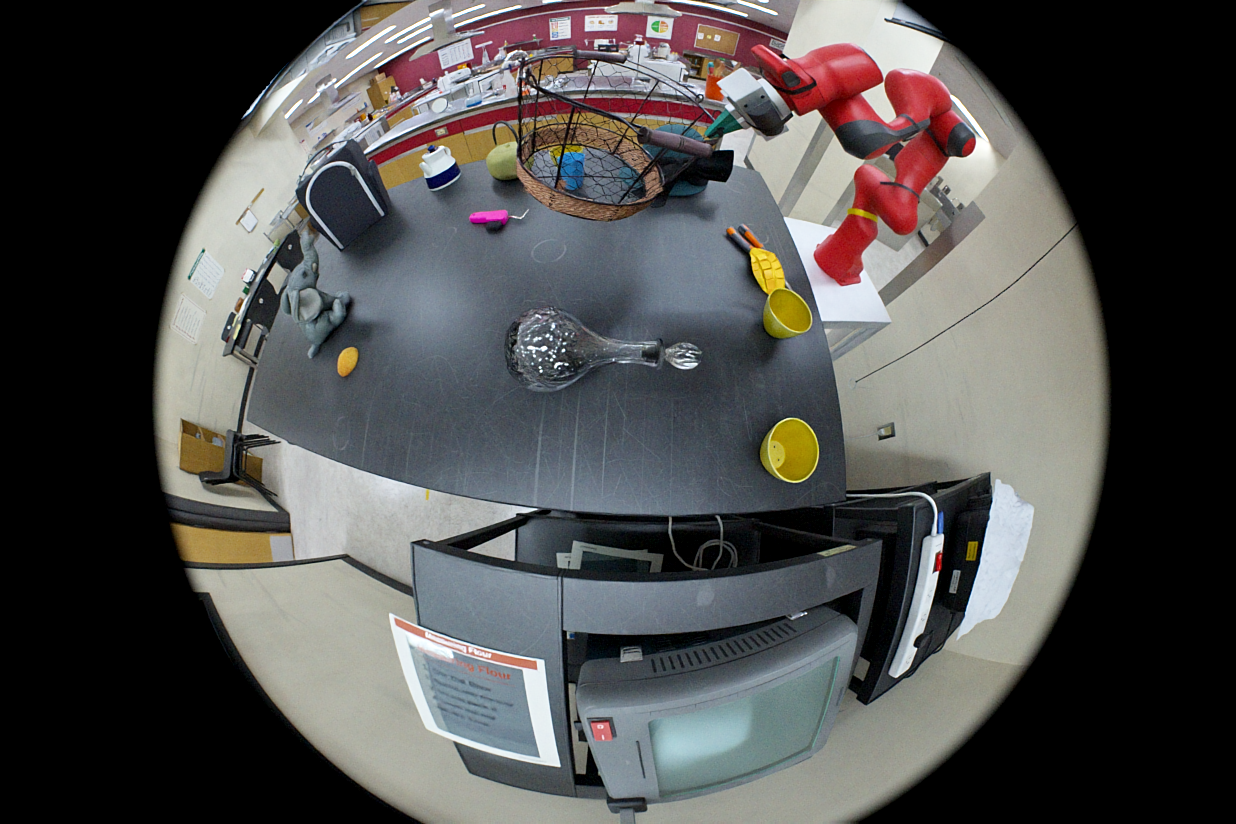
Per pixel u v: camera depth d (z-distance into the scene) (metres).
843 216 2.056
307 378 0.420
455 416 0.432
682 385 0.473
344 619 0.449
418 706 0.167
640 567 0.714
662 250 0.562
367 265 0.531
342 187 0.372
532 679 0.233
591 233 0.567
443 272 0.521
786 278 0.570
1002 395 0.331
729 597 0.286
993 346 0.362
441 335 0.475
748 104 0.203
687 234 0.585
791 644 0.231
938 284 0.591
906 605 0.241
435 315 0.487
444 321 0.484
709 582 0.292
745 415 0.465
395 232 0.571
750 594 0.287
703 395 0.470
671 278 0.539
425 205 0.608
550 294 0.511
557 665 0.247
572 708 0.487
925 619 0.198
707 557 0.732
